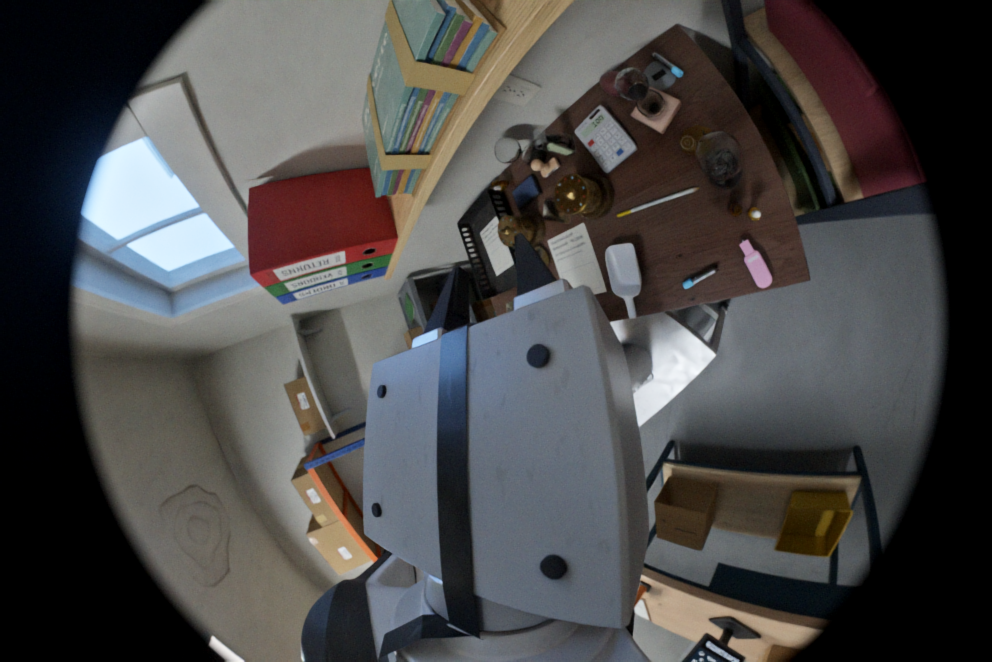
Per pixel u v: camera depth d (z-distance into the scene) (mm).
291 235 350
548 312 65
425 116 207
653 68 297
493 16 120
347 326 1653
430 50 130
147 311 285
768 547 679
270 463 1104
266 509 972
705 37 225
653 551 1543
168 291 402
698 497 951
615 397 51
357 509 1385
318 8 100
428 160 280
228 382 1034
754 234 297
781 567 557
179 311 444
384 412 91
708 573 1054
